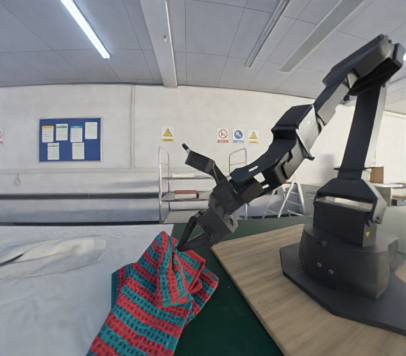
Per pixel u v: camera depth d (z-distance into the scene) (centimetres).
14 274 22.0
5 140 201.9
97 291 20.9
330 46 147.4
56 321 15.5
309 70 191.6
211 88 243.6
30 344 12.8
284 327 15.0
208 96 243.4
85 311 17.4
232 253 31.1
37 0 95.5
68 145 215.7
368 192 19.0
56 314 16.4
